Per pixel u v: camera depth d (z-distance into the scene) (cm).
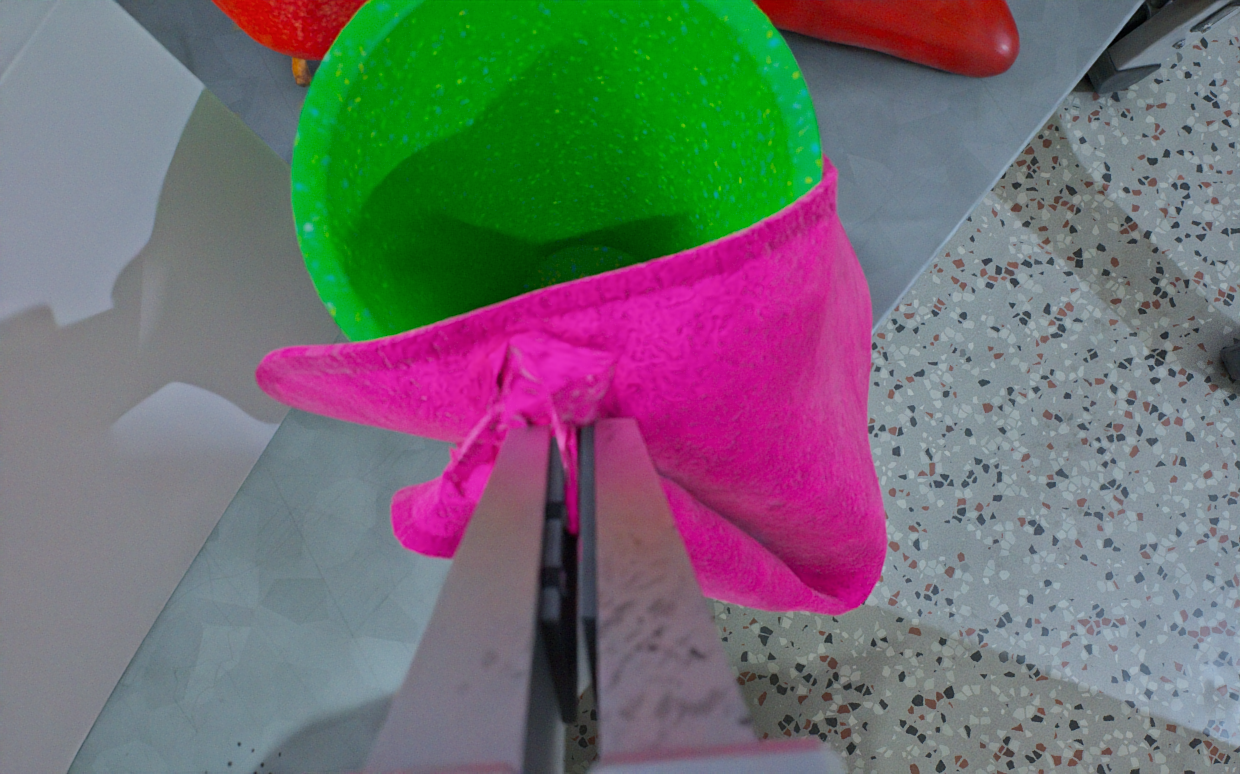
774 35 10.6
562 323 9.3
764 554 13.4
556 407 8.7
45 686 17.1
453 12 11.5
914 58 20.7
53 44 9.5
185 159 12.6
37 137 10.0
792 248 9.6
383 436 20.7
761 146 11.6
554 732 7.2
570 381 8.5
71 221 11.2
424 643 6.3
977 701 78.5
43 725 17.9
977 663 78.9
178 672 20.0
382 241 12.5
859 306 17.8
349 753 19.7
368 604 20.1
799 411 11.4
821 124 21.5
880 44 20.4
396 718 5.6
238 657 20.0
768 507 12.4
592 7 12.0
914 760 77.9
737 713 5.4
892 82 21.6
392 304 11.8
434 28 11.6
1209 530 80.1
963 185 21.2
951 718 78.3
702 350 9.6
